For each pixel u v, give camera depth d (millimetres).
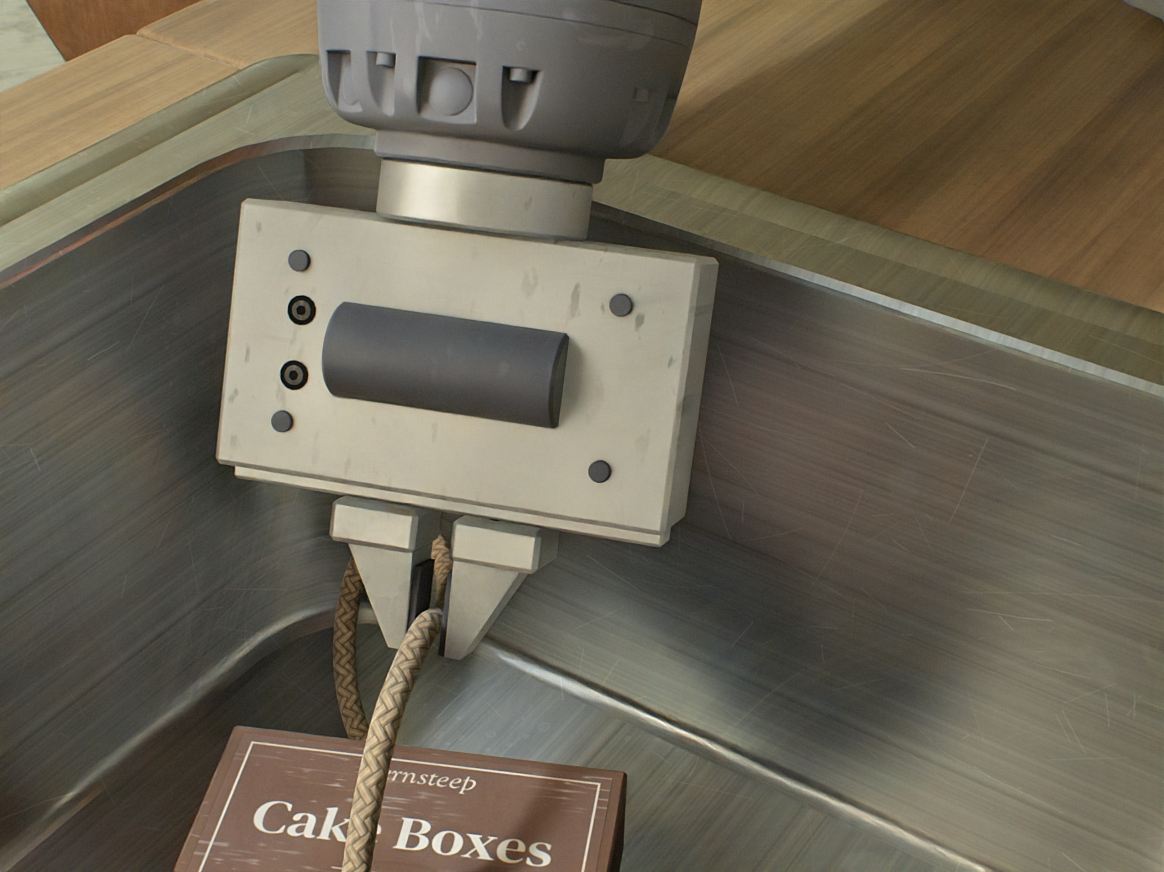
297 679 667
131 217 568
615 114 487
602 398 505
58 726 604
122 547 606
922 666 580
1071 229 574
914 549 563
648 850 606
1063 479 525
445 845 538
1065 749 564
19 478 559
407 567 530
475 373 501
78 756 616
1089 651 544
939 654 574
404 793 554
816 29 694
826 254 553
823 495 573
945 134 625
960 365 528
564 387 507
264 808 548
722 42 683
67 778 614
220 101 625
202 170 591
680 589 621
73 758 614
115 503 597
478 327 506
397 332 507
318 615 692
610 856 537
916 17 706
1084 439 516
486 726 650
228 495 644
